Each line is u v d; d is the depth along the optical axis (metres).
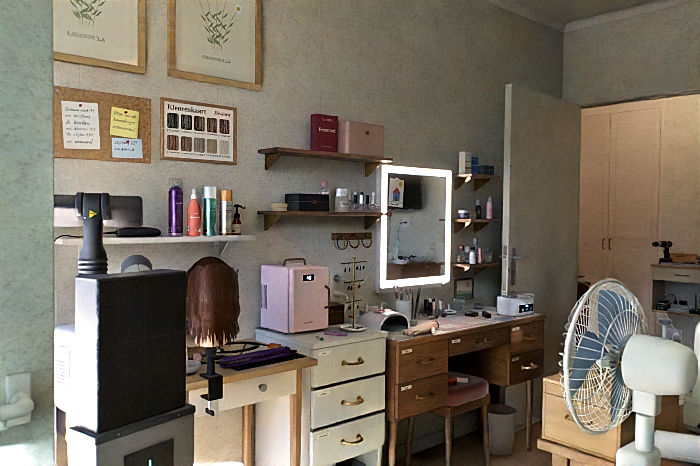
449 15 3.367
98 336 1.241
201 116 2.389
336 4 2.831
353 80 2.916
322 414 2.317
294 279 2.400
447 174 3.343
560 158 3.878
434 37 3.290
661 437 1.369
